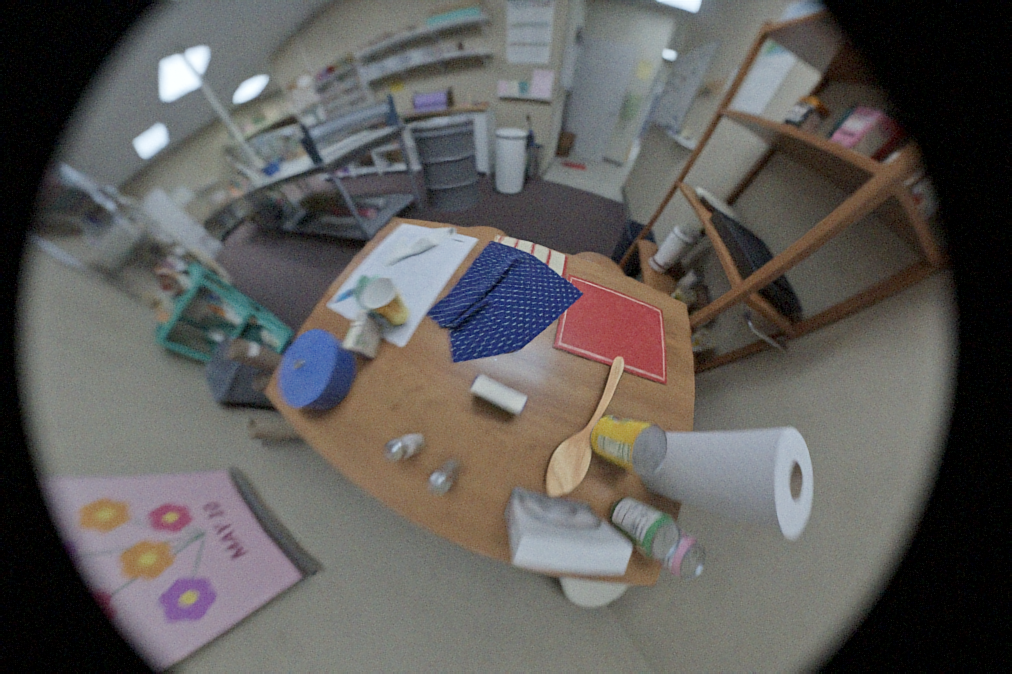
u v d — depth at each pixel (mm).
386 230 565
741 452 110
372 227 1485
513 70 1100
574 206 1875
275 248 1928
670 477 192
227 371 633
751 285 226
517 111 1506
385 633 163
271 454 517
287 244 1916
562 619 291
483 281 442
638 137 5360
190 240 1744
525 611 322
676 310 405
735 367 397
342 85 1305
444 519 247
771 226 275
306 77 1128
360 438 304
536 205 1864
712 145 494
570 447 287
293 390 270
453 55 953
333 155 830
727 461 120
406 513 249
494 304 409
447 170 1420
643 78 1256
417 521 244
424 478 277
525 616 302
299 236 1959
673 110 790
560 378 346
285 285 1538
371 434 308
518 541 150
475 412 326
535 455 291
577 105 2015
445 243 513
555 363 359
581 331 380
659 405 309
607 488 256
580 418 313
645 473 185
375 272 479
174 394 286
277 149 2706
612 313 396
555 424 312
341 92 1376
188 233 1649
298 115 1731
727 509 98
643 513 177
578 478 260
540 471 279
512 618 290
